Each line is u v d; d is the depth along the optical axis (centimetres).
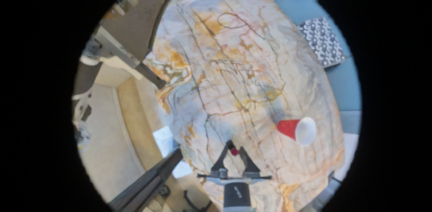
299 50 32.2
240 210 11.1
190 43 32.3
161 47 32.4
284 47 32.2
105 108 83.3
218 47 32.1
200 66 31.7
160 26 33.1
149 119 106.5
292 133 21.5
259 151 30.0
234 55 31.9
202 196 100.7
